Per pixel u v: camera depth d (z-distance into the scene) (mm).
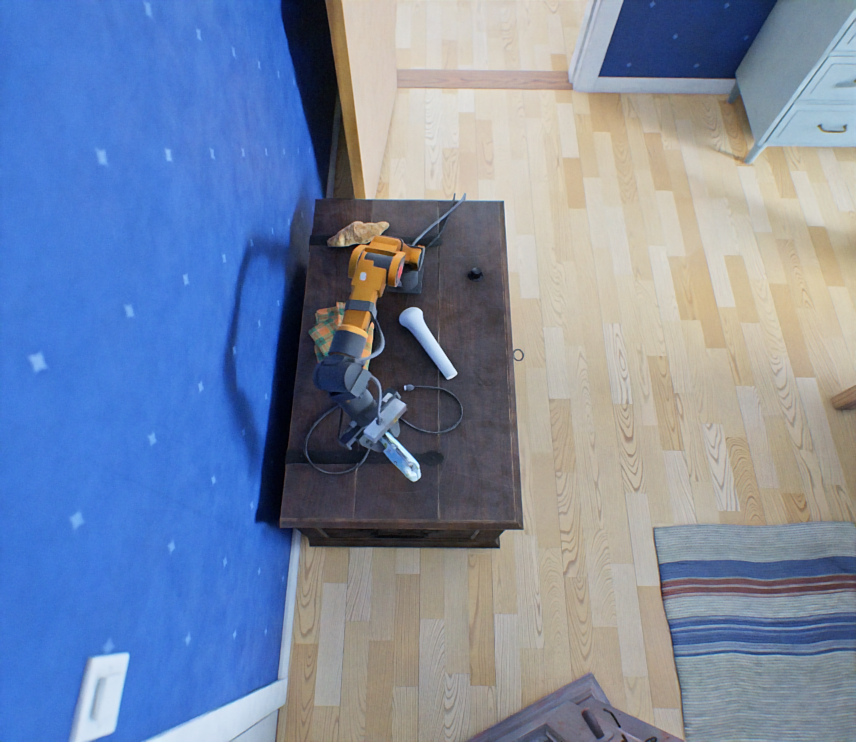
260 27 1305
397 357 1469
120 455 718
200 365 976
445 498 1323
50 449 582
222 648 1108
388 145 2425
